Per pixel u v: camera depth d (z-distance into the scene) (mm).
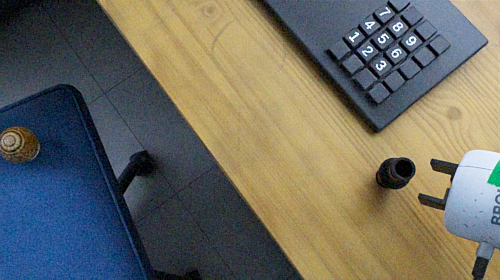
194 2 487
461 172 371
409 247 434
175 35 479
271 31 479
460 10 482
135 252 719
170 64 473
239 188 447
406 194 444
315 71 470
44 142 739
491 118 458
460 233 369
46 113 756
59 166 731
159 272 1068
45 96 770
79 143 747
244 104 464
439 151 452
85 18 1287
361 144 454
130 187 1192
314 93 465
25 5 1292
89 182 733
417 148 453
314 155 453
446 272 430
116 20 483
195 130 459
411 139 455
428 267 431
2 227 715
